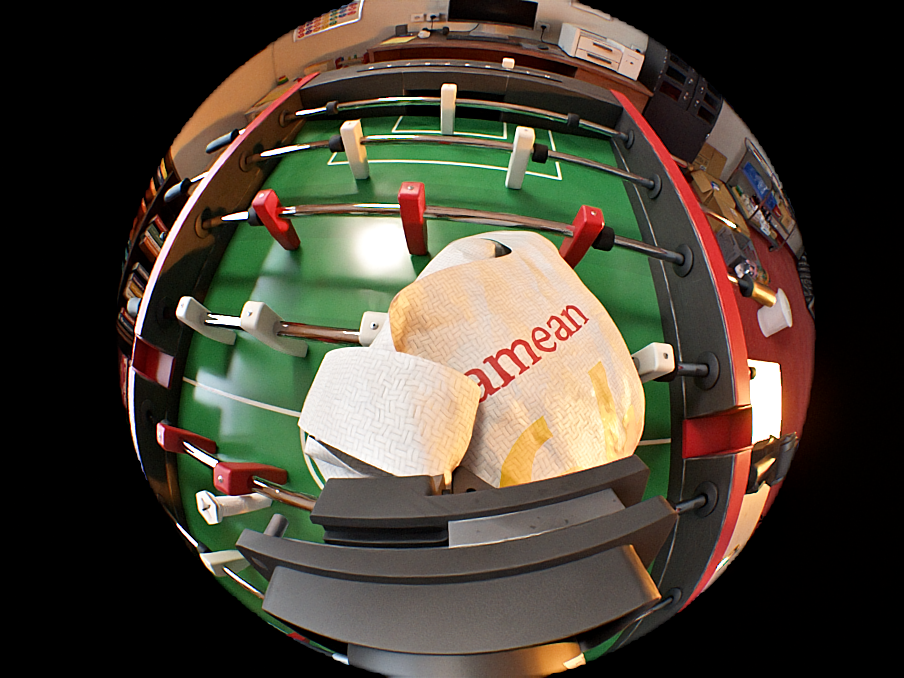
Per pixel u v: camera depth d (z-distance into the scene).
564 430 0.139
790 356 1.278
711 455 0.220
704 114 1.095
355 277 0.342
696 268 0.272
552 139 0.482
